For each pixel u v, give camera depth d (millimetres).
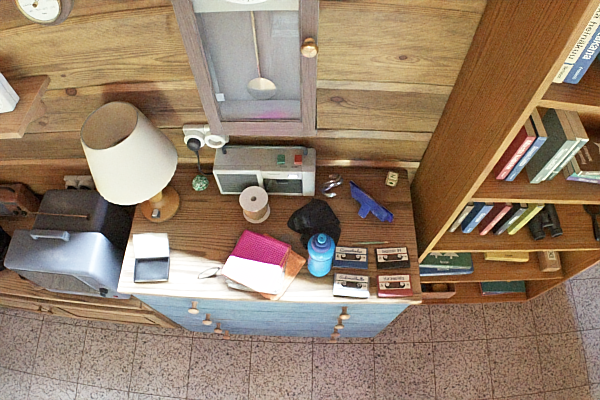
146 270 1091
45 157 1246
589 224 1228
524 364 1699
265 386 1683
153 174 923
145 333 1796
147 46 833
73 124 1084
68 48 821
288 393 1668
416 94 964
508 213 1115
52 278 1112
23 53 819
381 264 1093
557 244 1192
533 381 1654
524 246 1191
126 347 1756
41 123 1073
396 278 1073
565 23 453
